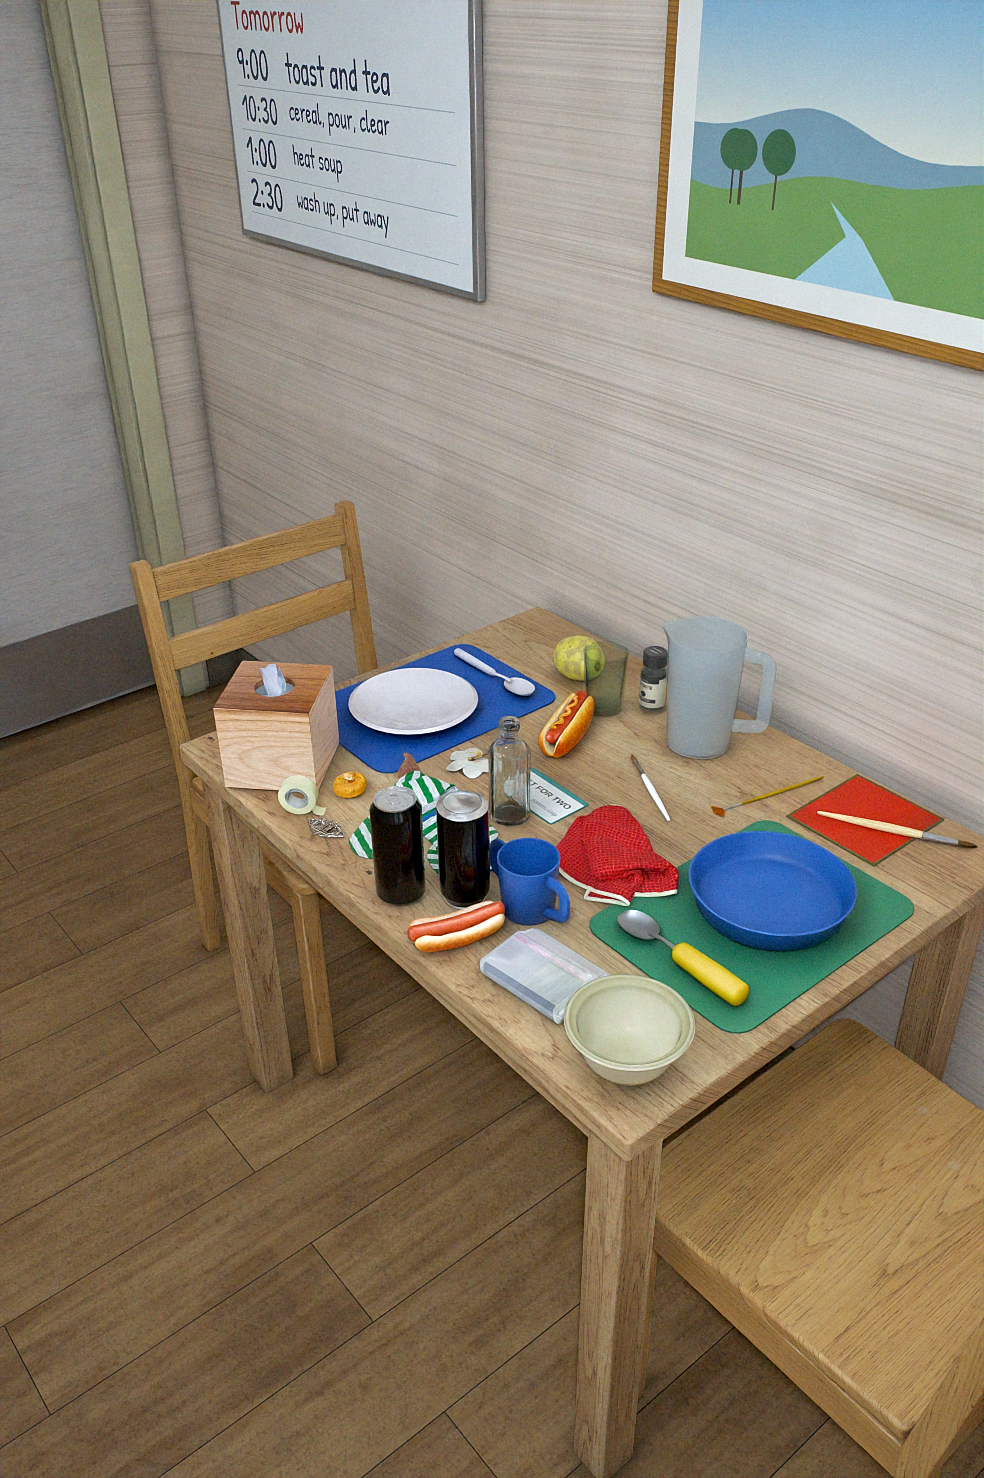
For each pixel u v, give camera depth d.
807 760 1.875
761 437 1.803
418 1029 2.424
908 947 1.541
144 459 3.140
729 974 1.442
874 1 1.426
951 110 1.401
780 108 1.569
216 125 2.666
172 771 3.197
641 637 2.168
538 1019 1.429
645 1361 1.758
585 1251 1.486
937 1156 1.600
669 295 1.822
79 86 2.687
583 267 1.962
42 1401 1.810
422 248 2.233
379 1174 2.138
